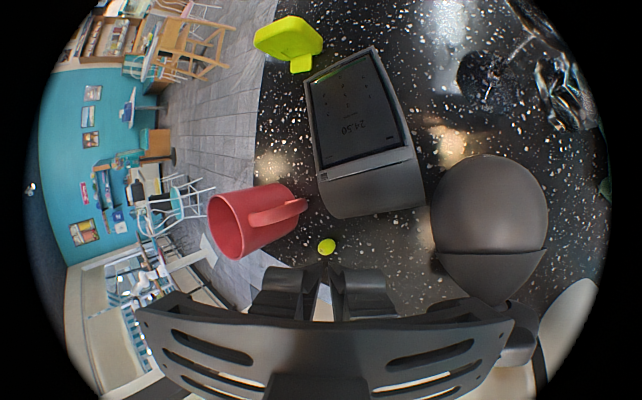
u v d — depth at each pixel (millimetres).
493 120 108
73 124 1205
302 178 234
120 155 1938
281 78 217
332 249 212
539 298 90
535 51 51
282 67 212
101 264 2111
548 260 86
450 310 52
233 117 1450
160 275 1671
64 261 1228
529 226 63
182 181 2460
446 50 112
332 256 235
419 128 150
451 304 114
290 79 210
